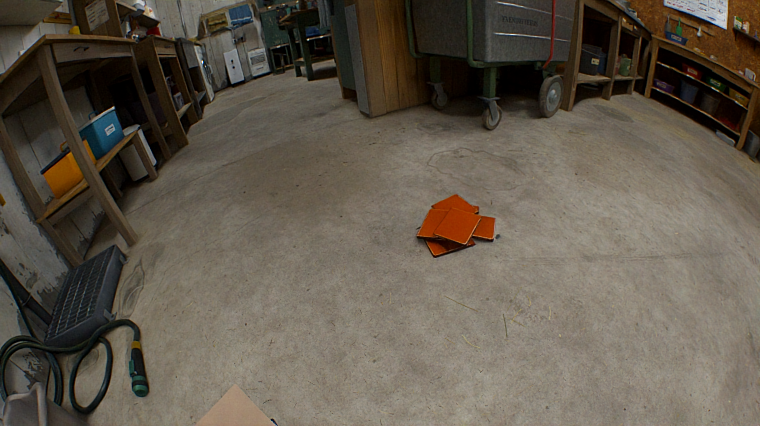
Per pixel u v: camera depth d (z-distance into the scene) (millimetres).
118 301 591
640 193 722
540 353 418
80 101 863
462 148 1051
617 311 436
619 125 1230
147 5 2059
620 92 1983
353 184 921
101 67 988
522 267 579
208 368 452
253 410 388
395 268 626
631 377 320
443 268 610
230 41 3521
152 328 523
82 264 645
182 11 2766
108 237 883
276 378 441
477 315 506
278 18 3600
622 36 2124
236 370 452
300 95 2154
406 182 896
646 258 516
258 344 499
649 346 349
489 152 1009
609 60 1464
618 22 1203
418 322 514
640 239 569
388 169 973
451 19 926
